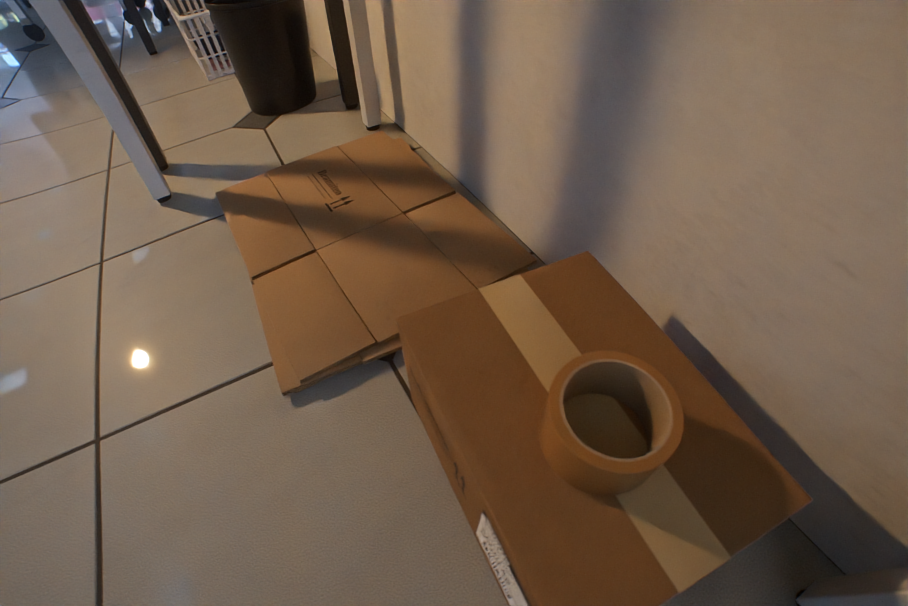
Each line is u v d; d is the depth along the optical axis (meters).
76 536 0.432
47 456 0.495
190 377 0.568
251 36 0.914
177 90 1.282
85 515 0.447
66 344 0.614
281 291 0.632
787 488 0.289
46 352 0.605
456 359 0.380
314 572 0.410
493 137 0.662
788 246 0.321
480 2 0.542
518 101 0.567
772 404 0.389
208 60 1.271
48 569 0.412
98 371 0.581
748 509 0.282
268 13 0.889
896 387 0.287
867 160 0.254
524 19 0.485
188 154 0.984
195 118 1.121
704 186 0.372
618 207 0.485
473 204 0.786
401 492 0.463
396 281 0.634
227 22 0.892
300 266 0.664
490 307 0.416
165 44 1.663
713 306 0.415
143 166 0.783
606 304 0.413
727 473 0.300
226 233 0.769
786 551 0.396
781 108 0.286
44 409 0.540
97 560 0.417
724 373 0.433
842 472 0.346
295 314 0.602
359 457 0.491
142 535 0.433
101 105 0.682
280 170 0.853
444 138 0.815
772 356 0.372
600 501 0.295
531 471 0.313
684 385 0.351
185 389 0.556
